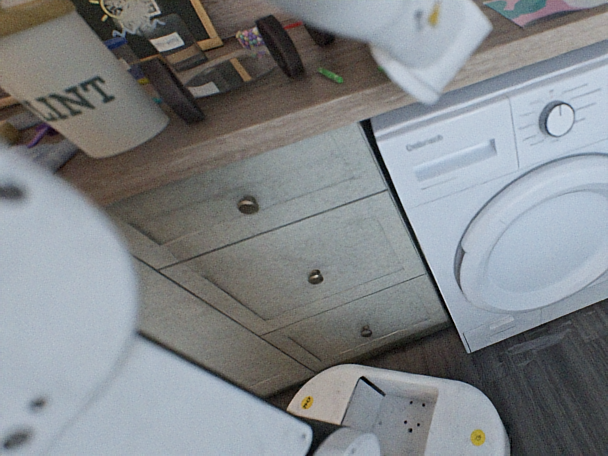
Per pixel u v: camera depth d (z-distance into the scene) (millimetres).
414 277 854
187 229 566
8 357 136
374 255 752
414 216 616
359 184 606
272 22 495
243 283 689
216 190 531
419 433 817
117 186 463
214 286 665
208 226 574
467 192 616
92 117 448
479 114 530
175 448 249
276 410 342
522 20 546
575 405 995
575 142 609
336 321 881
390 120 542
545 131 559
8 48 377
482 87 561
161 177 473
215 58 727
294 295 761
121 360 174
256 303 741
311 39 692
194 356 800
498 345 1155
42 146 533
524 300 921
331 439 418
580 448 925
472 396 696
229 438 291
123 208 505
